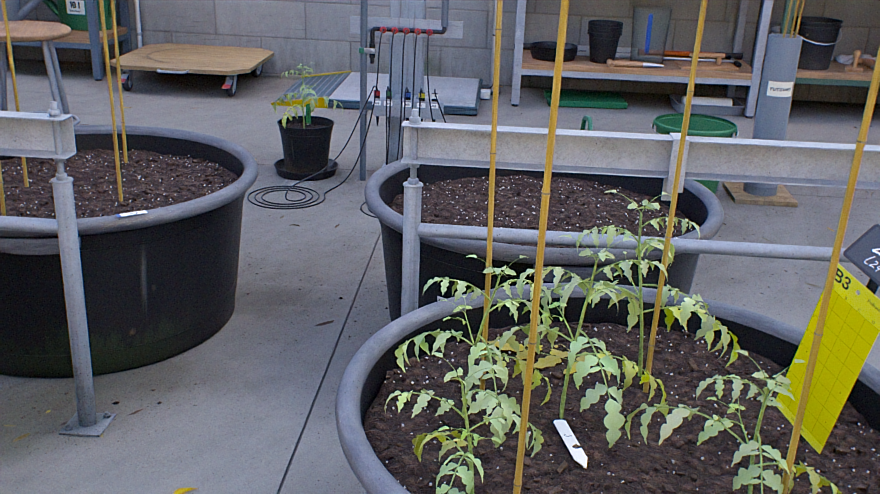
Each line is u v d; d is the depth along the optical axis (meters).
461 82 5.075
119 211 2.123
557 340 1.616
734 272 2.794
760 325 1.574
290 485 1.729
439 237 1.799
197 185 2.334
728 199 3.464
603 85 5.247
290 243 2.874
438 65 5.271
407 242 1.800
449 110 4.553
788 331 1.543
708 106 4.766
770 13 4.556
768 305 2.578
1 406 1.947
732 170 1.741
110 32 5.068
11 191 2.213
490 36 5.196
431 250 1.954
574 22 5.139
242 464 1.785
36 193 2.224
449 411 1.373
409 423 1.342
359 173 3.592
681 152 1.306
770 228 3.178
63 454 1.796
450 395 1.413
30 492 1.685
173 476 1.742
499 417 1.131
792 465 1.070
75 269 1.762
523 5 4.620
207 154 2.536
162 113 4.359
